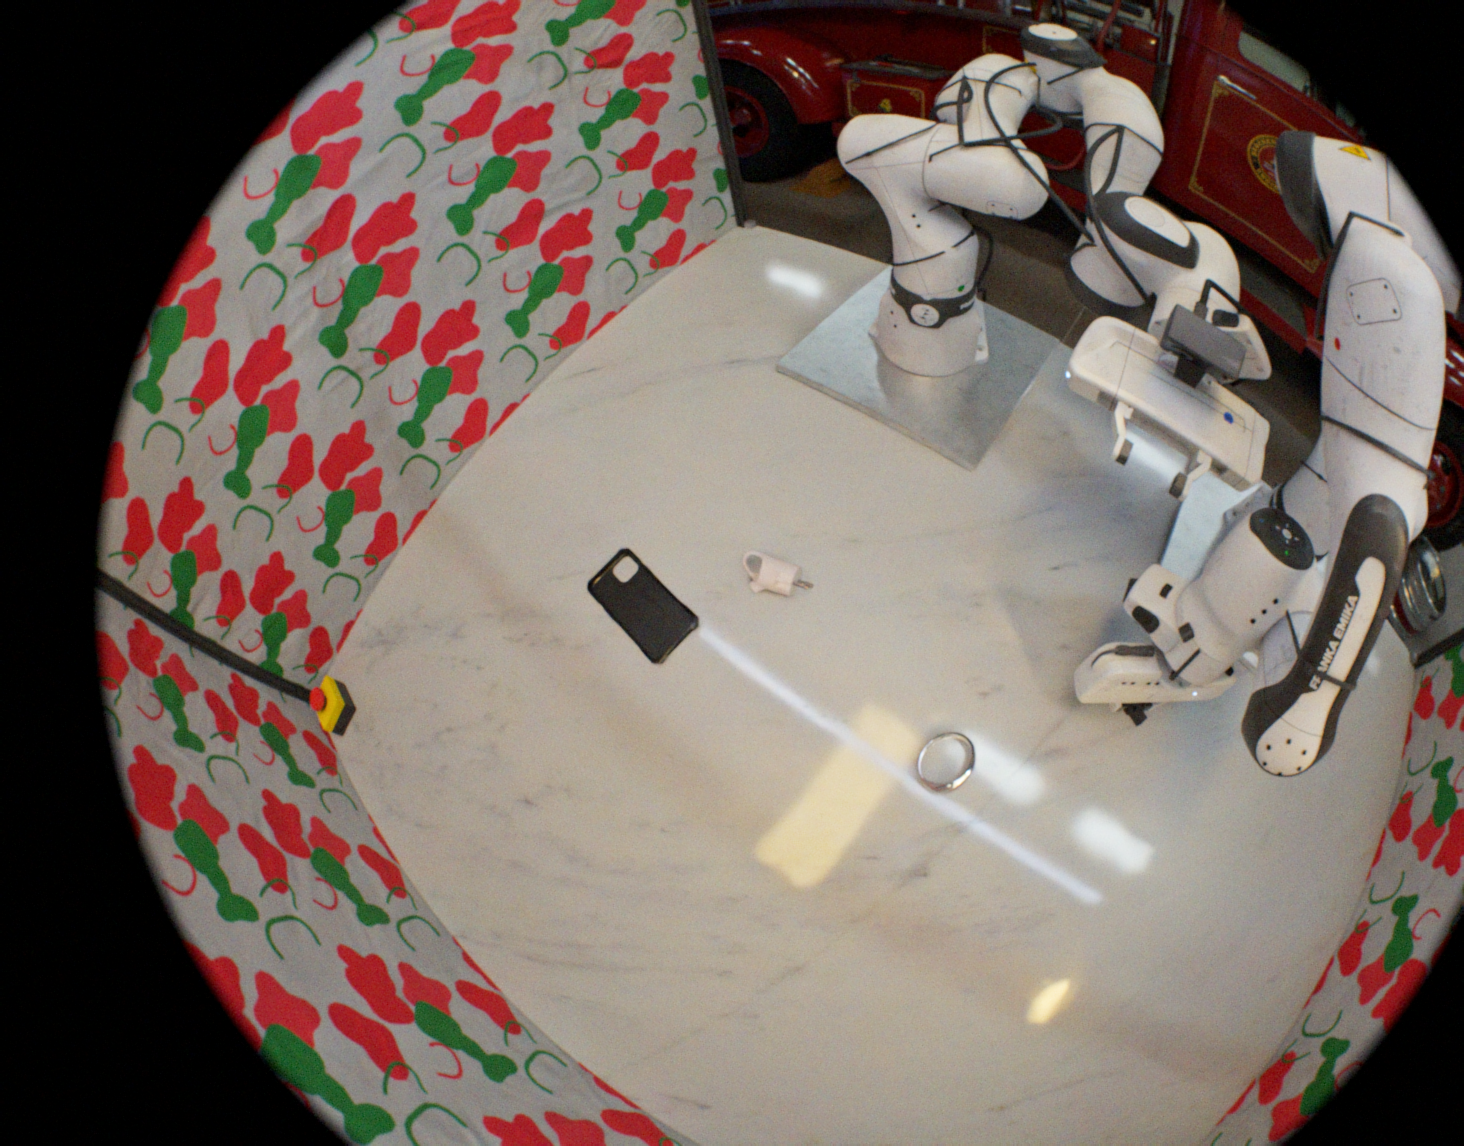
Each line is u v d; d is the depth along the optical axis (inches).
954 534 26.84
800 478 28.62
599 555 27.94
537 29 11.72
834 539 27.20
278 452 16.89
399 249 17.31
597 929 20.97
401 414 24.55
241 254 7.44
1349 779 18.93
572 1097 14.42
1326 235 5.87
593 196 26.14
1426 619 38.60
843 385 29.94
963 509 27.30
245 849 9.79
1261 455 13.36
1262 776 20.53
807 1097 17.10
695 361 32.53
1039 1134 14.33
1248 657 22.39
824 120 74.41
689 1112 16.69
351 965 11.28
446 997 15.21
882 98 64.46
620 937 20.82
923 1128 15.69
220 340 9.13
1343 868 16.69
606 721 24.72
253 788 13.28
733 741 24.03
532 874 22.02
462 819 23.10
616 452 30.35
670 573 27.22
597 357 33.77
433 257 19.78
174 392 7.35
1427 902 7.76
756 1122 16.44
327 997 8.15
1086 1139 13.37
